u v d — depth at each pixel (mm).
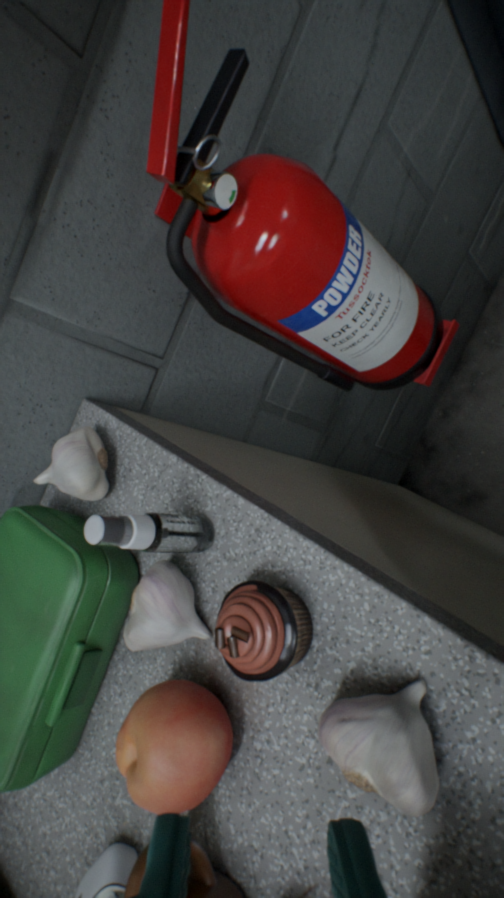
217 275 535
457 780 336
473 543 836
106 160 529
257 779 410
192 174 464
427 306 739
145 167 558
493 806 324
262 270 514
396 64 759
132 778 383
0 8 434
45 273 527
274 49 615
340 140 738
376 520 647
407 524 727
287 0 605
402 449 1259
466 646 343
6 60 448
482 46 866
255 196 504
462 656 344
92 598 465
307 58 651
